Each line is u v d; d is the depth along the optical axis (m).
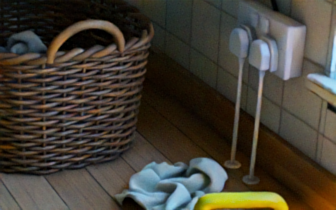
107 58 1.439
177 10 1.764
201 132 1.671
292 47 1.390
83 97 1.456
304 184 1.434
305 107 1.423
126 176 1.503
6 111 1.568
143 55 1.516
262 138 1.528
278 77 1.480
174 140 1.635
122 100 1.502
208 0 1.649
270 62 1.410
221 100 1.637
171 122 1.707
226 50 1.618
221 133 1.653
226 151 1.602
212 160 1.441
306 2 1.380
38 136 1.460
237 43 1.458
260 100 1.449
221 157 1.580
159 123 1.700
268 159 1.521
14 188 1.449
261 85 1.439
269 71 1.502
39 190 1.447
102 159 1.539
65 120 1.466
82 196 1.435
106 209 1.400
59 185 1.465
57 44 1.376
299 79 1.427
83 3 1.776
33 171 1.490
